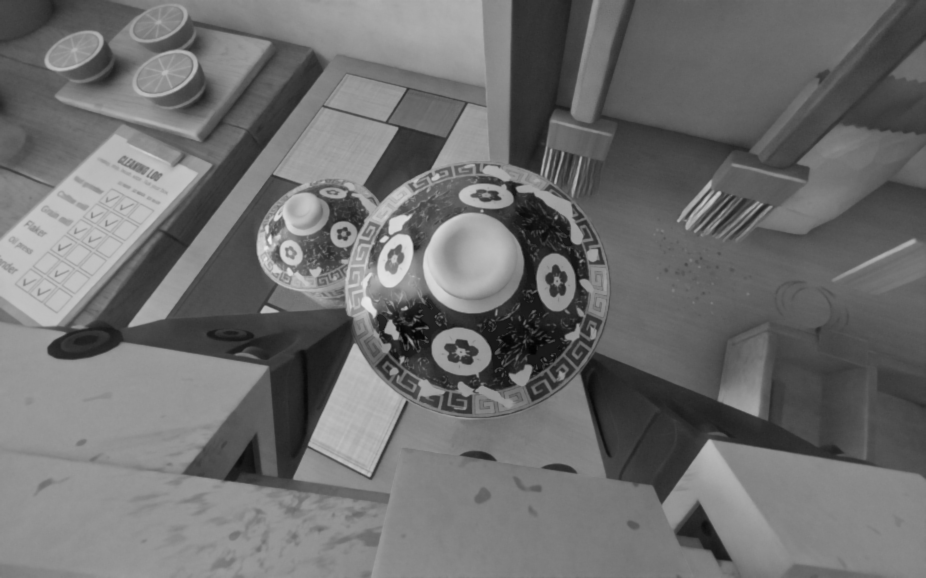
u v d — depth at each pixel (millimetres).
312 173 405
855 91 145
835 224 335
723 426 78
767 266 325
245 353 66
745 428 79
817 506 57
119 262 379
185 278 370
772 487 58
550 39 297
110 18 555
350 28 447
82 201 414
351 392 311
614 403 100
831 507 57
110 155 438
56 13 573
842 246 326
